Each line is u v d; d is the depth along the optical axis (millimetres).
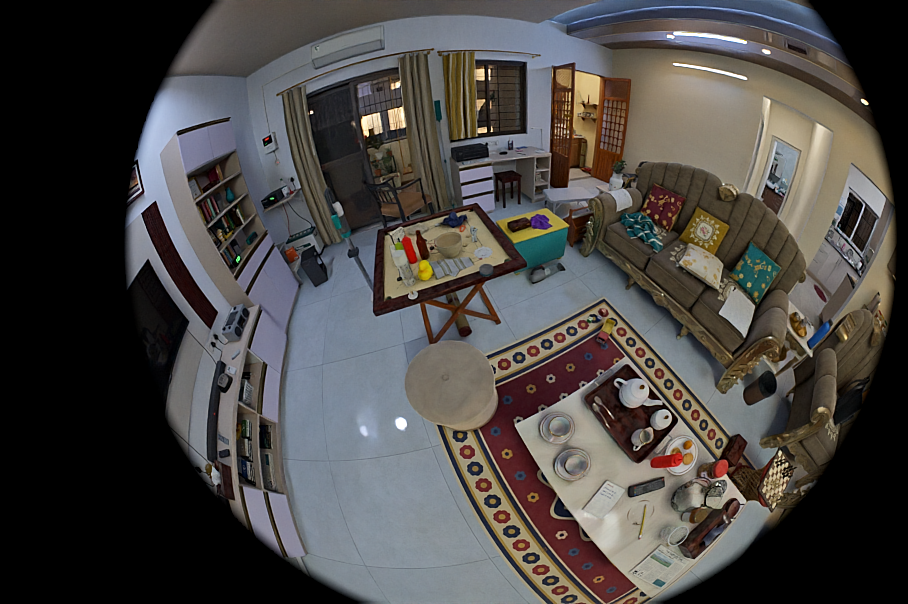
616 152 3715
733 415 684
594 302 1727
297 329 1366
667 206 1687
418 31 1625
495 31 1981
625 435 586
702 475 295
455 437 923
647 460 472
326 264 2154
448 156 2792
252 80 765
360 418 914
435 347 992
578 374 1244
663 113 2504
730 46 844
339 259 2235
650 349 1314
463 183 2534
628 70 2657
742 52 783
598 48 2594
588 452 562
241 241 1065
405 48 1702
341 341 1369
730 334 868
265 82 926
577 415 699
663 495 313
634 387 660
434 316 1652
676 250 1481
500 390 1183
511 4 1488
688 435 497
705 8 586
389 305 954
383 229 1529
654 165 1803
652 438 492
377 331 1496
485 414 898
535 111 2936
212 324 475
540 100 2858
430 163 2674
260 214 1452
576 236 2406
